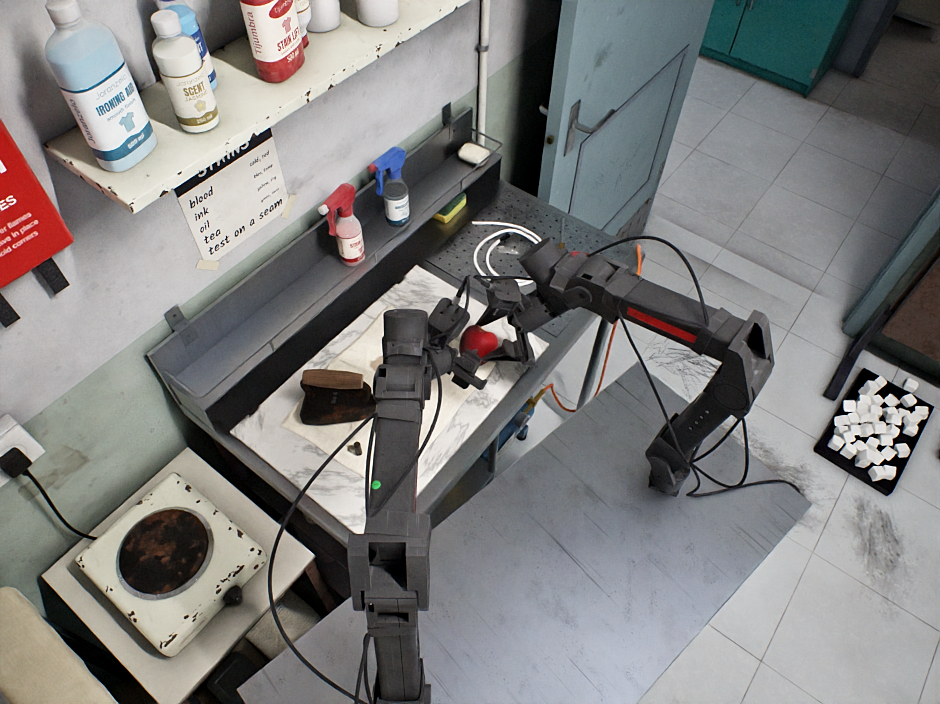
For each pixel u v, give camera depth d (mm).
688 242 2917
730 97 3566
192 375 1298
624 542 1186
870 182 3178
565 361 2533
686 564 1164
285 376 1397
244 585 1260
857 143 3354
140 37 924
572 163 1864
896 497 2228
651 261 2846
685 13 1984
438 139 1619
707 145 3319
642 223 2847
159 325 1225
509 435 2154
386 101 1424
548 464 1273
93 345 1127
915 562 2099
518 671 1059
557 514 1215
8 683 1081
